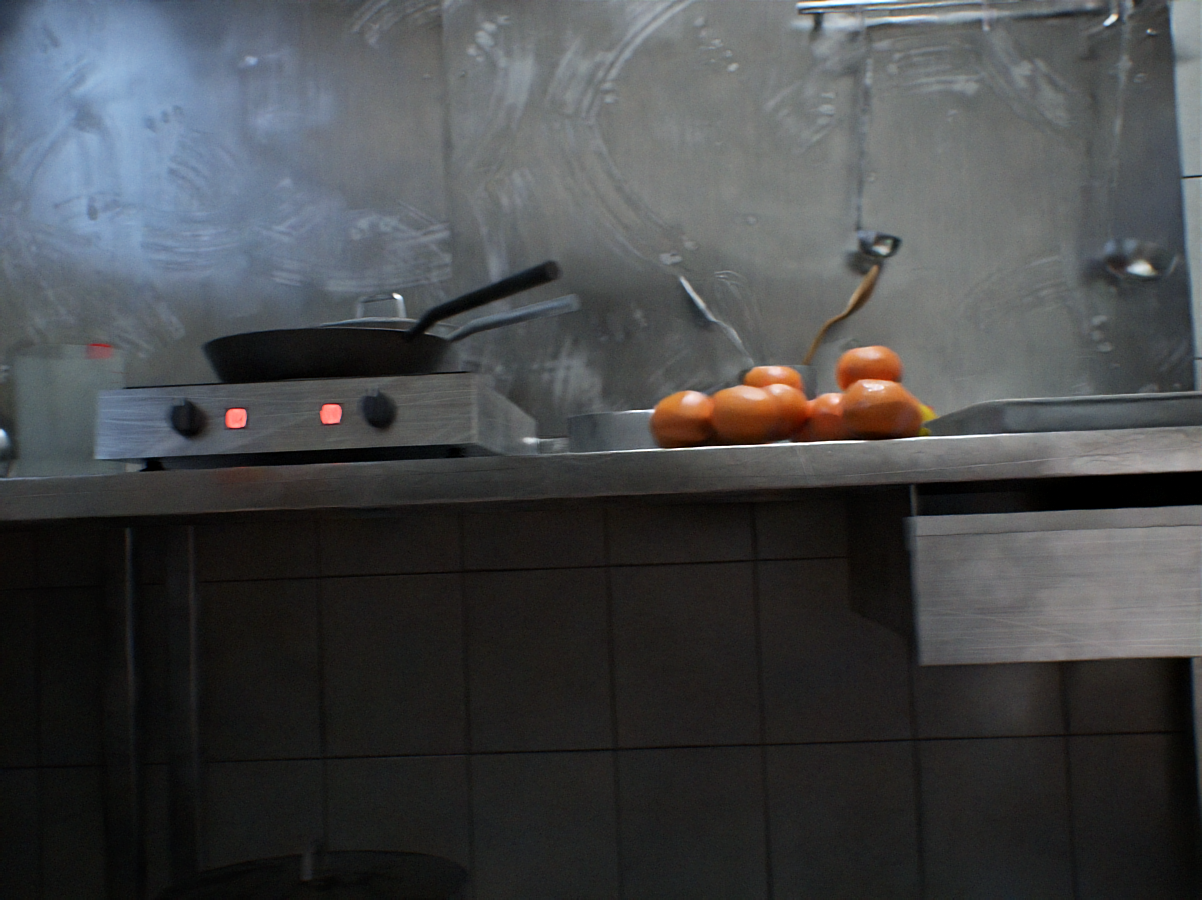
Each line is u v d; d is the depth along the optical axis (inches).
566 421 77.52
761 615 76.40
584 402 77.52
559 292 78.00
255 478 50.41
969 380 76.33
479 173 78.69
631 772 76.28
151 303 79.37
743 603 76.49
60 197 80.08
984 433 55.77
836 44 77.93
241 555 78.33
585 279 77.95
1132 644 49.15
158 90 80.13
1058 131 76.88
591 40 78.79
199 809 75.41
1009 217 76.75
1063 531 49.54
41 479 50.89
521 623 77.15
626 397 77.40
